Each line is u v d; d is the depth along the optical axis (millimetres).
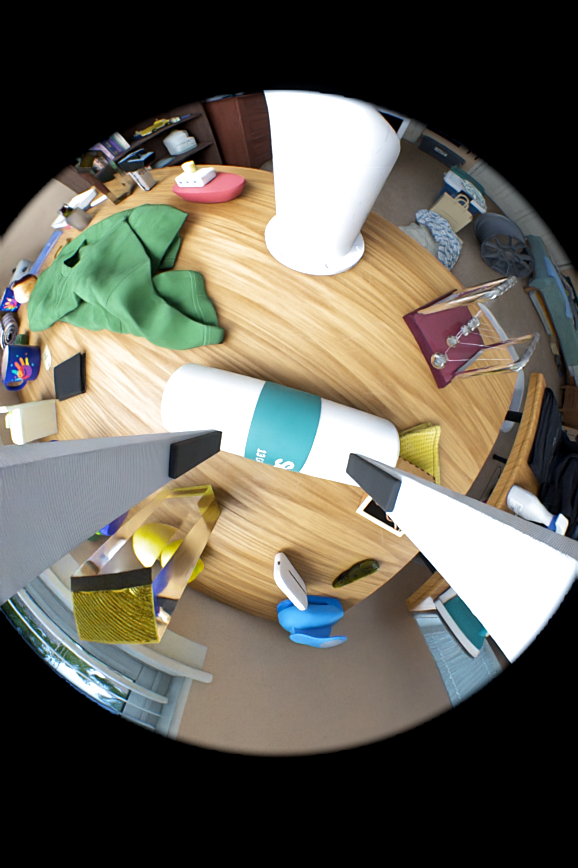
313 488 245
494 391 215
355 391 225
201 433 55
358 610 459
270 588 279
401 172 589
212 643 212
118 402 234
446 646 302
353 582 274
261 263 202
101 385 231
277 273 204
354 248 185
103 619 62
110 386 231
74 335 217
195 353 222
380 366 219
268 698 119
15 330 191
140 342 220
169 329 189
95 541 248
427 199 657
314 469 172
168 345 201
